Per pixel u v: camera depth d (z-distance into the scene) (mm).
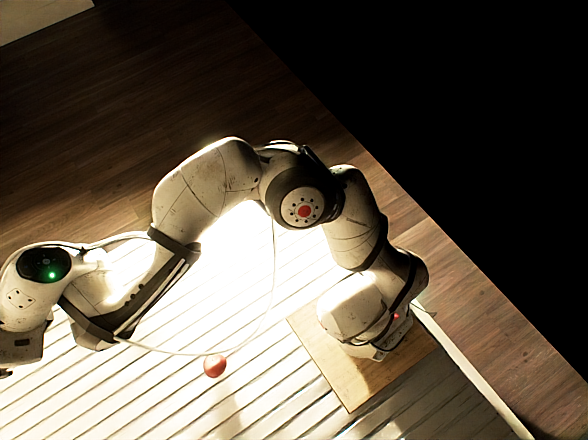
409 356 1147
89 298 678
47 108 2838
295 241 1350
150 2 3308
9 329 666
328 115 2640
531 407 1800
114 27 3193
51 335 1257
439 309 2023
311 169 652
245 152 660
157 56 3007
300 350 1187
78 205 2450
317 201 639
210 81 2853
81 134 2707
